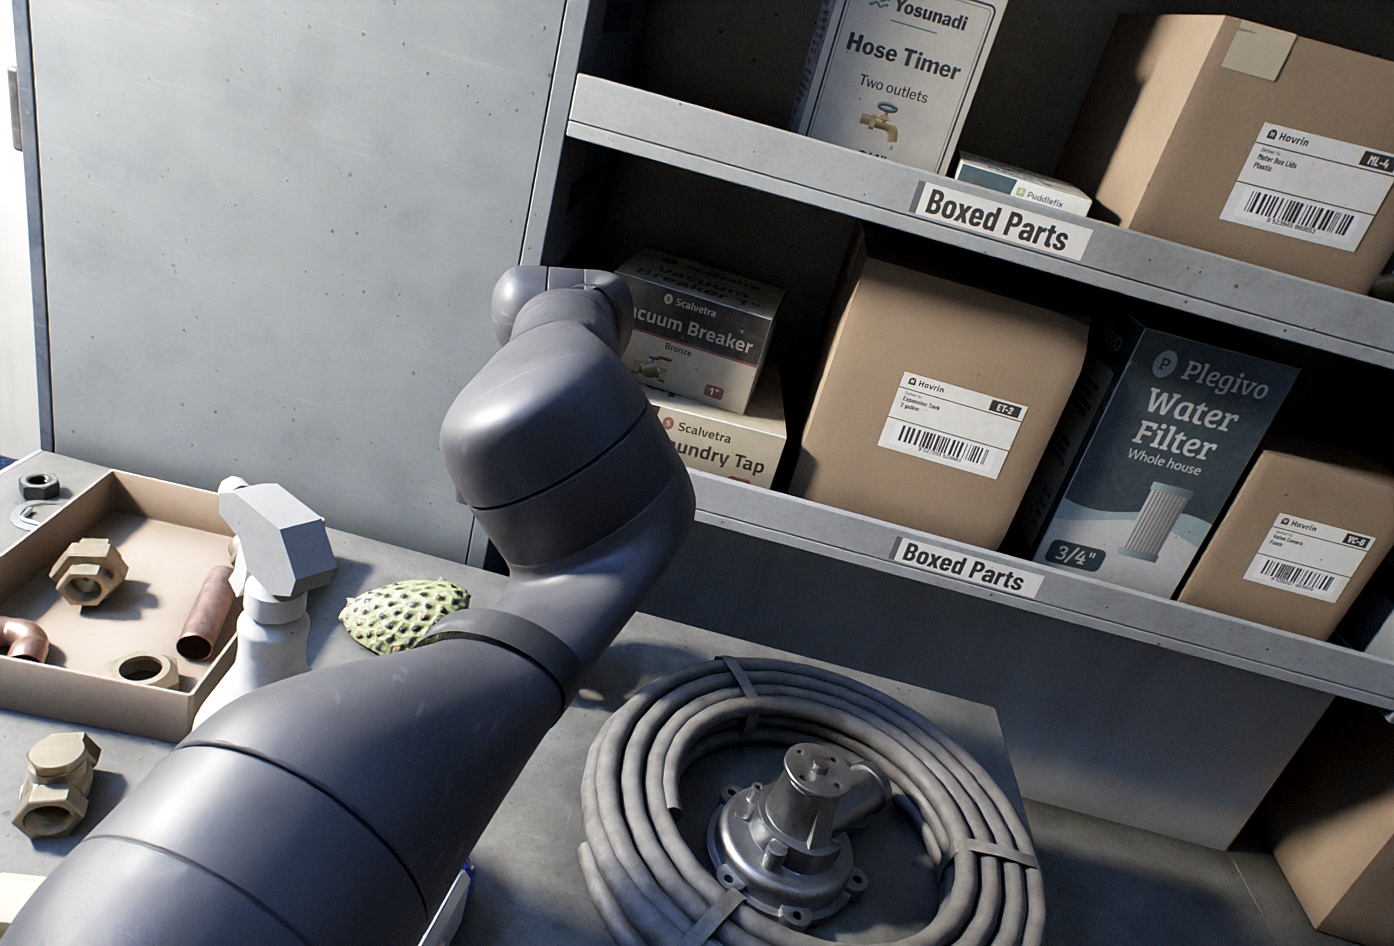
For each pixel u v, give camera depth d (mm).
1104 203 940
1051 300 968
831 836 735
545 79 826
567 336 423
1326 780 1253
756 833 747
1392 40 1074
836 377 978
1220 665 1173
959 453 994
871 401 983
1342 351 860
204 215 907
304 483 1022
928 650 1203
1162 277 848
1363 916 1185
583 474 384
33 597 821
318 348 954
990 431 980
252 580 572
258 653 577
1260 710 1195
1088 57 1110
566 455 380
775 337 1289
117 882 227
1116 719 1221
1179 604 988
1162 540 1041
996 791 838
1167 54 886
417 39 822
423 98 843
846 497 1032
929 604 1175
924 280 926
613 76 1010
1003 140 1157
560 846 735
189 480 1034
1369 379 1188
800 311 1270
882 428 994
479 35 816
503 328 689
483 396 392
